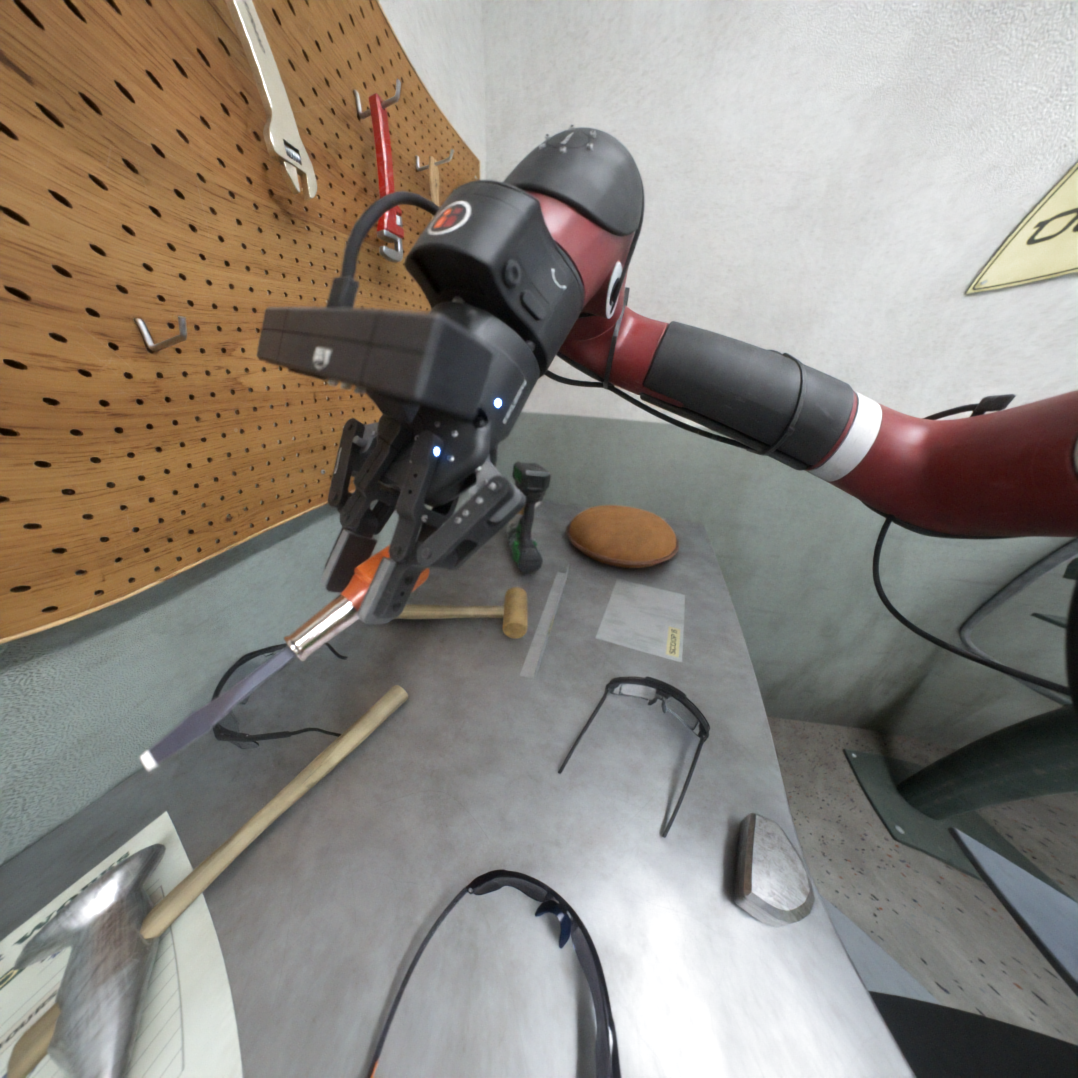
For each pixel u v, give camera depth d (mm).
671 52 578
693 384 276
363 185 436
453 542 152
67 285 215
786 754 1093
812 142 568
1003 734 727
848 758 1026
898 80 523
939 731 1032
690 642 544
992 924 722
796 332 733
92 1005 184
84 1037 180
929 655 929
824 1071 177
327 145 368
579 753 370
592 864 258
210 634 372
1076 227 536
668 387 289
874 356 685
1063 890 784
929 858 789
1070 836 883
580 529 809
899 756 1022
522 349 164
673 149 643
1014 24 496
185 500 314
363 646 516
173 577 323
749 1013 184
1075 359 590
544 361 185
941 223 562
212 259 287
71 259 216
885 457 227
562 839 281
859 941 657
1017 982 673
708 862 251
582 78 633
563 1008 180
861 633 987
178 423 294
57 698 247
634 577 729
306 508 485
